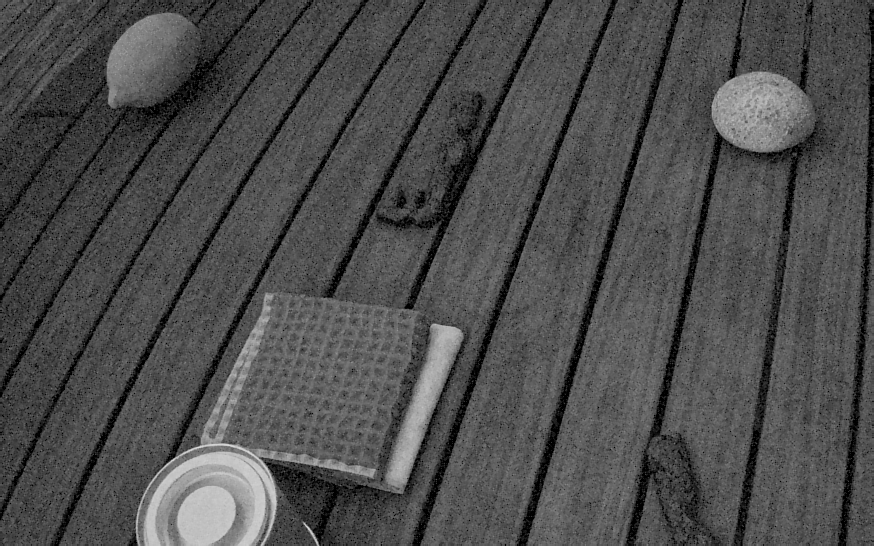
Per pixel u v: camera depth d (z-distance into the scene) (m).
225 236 0.596
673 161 0.609
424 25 0.705
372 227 0.591
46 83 1.968
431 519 0.486
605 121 0.633
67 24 2.111
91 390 0.538
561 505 0.486
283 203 0.608
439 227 0.589
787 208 0.751
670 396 0.517
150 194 0.626
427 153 0.625
